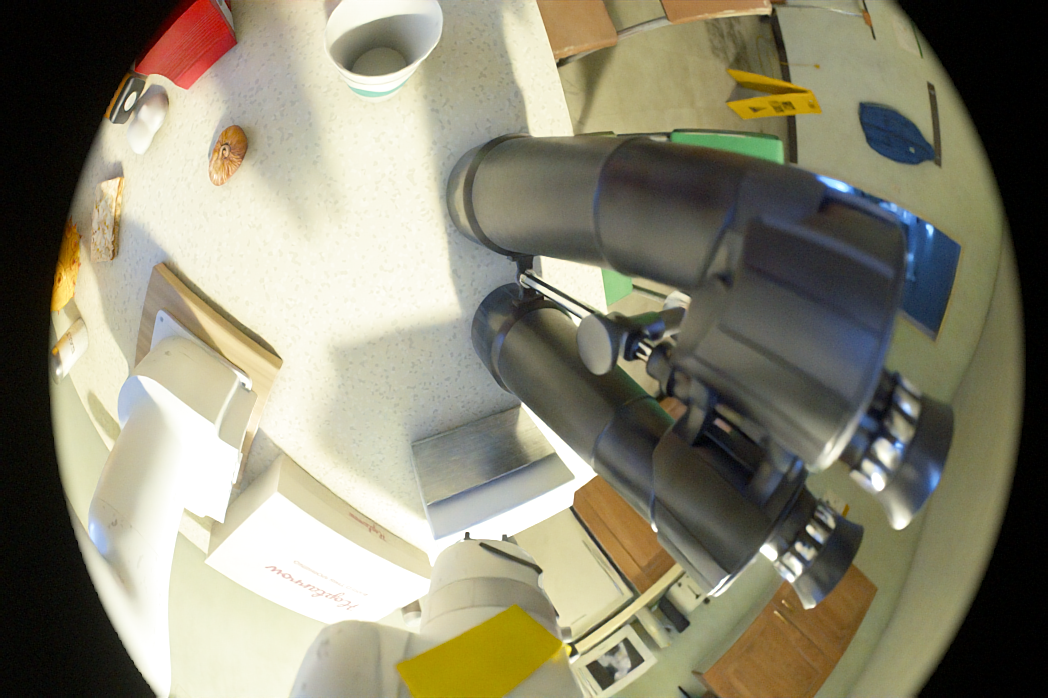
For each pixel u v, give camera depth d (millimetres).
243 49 73
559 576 1291
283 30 88
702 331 81
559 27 388
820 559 66
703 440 121
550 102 245
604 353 153
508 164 159
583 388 198
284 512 216
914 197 768
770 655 764
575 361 214
